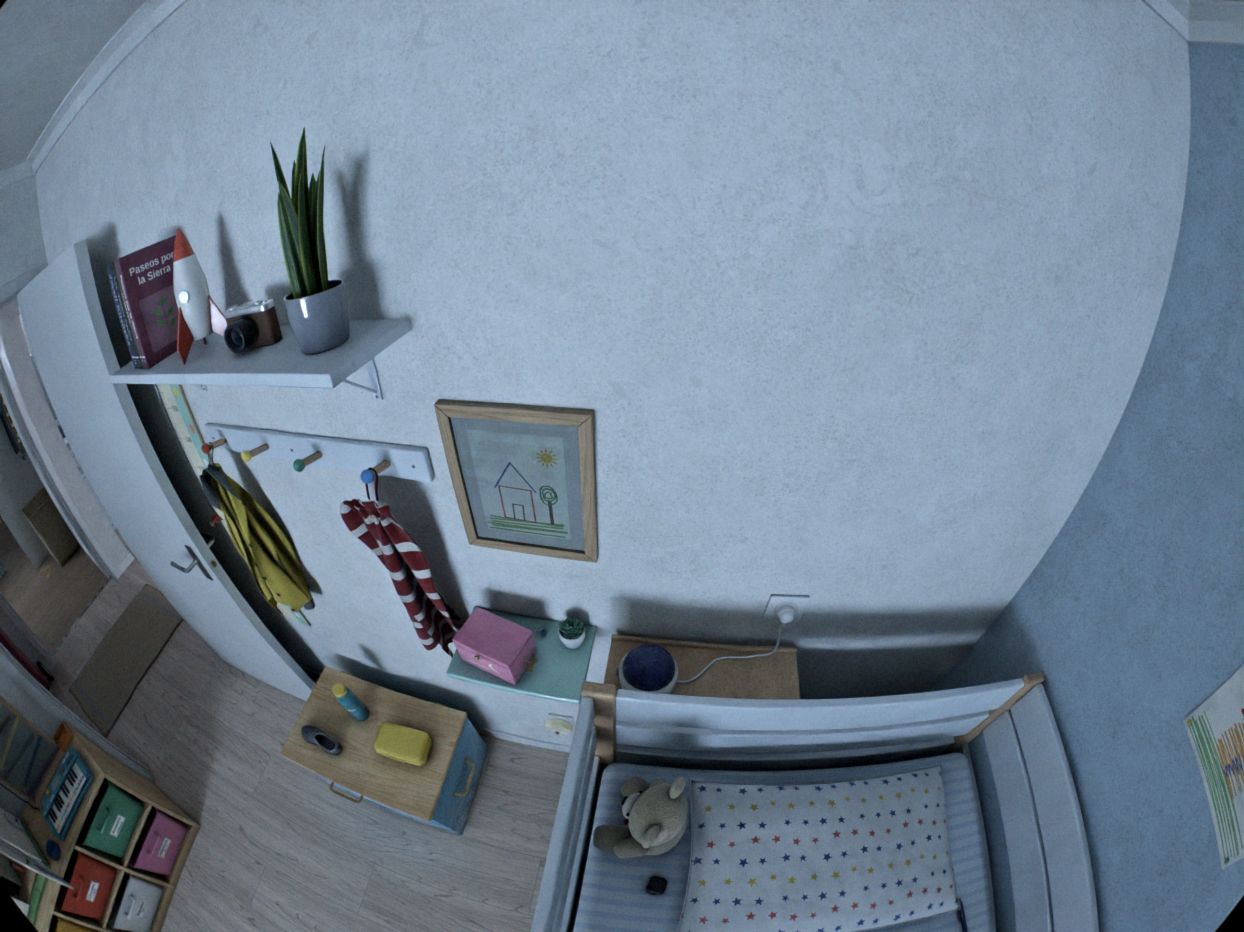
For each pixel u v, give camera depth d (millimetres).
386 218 550
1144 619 401
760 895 498
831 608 880
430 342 656
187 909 506
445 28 391
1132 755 311
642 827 548
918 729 727
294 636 1459
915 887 445
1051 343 502
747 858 562
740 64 398
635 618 966
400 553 809
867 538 761
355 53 404
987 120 361
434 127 473
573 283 583
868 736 745
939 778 649
